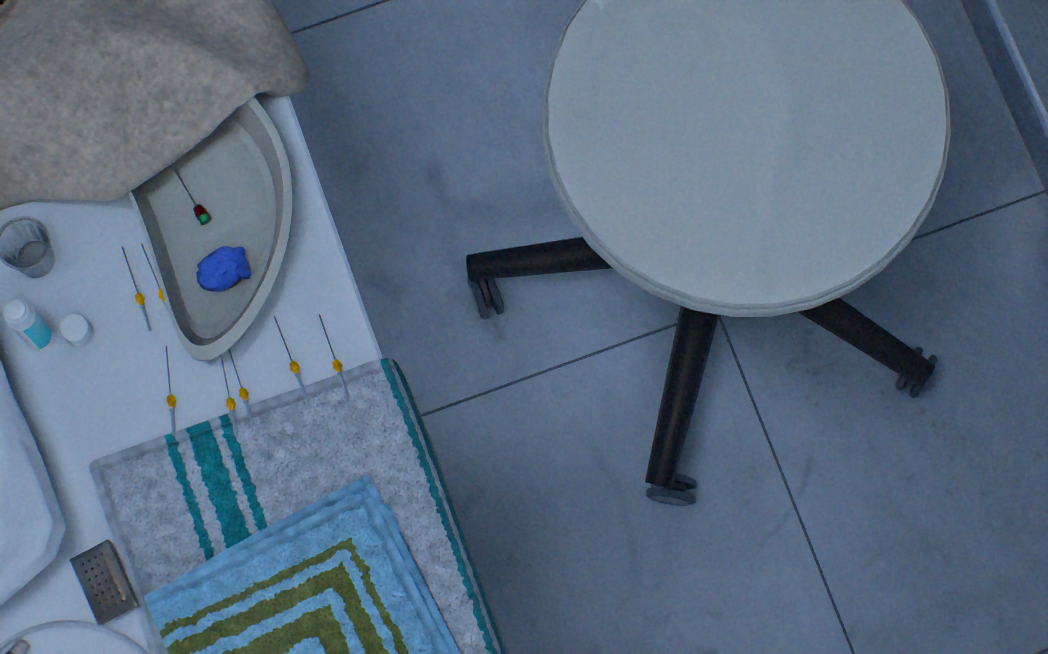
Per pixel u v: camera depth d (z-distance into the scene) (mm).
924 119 1907
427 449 1595
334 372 1601
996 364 2376
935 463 2349
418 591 1539
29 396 1599
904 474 2346
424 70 2470
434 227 2422
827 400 2368
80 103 1582
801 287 1874
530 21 2483
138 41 1612
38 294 1619
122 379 1602
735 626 2307
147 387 1600
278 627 1534
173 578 1560
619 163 1895
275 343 1607
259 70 1624
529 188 2433
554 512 2340
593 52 1922
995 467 2347
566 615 2312
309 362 1603
